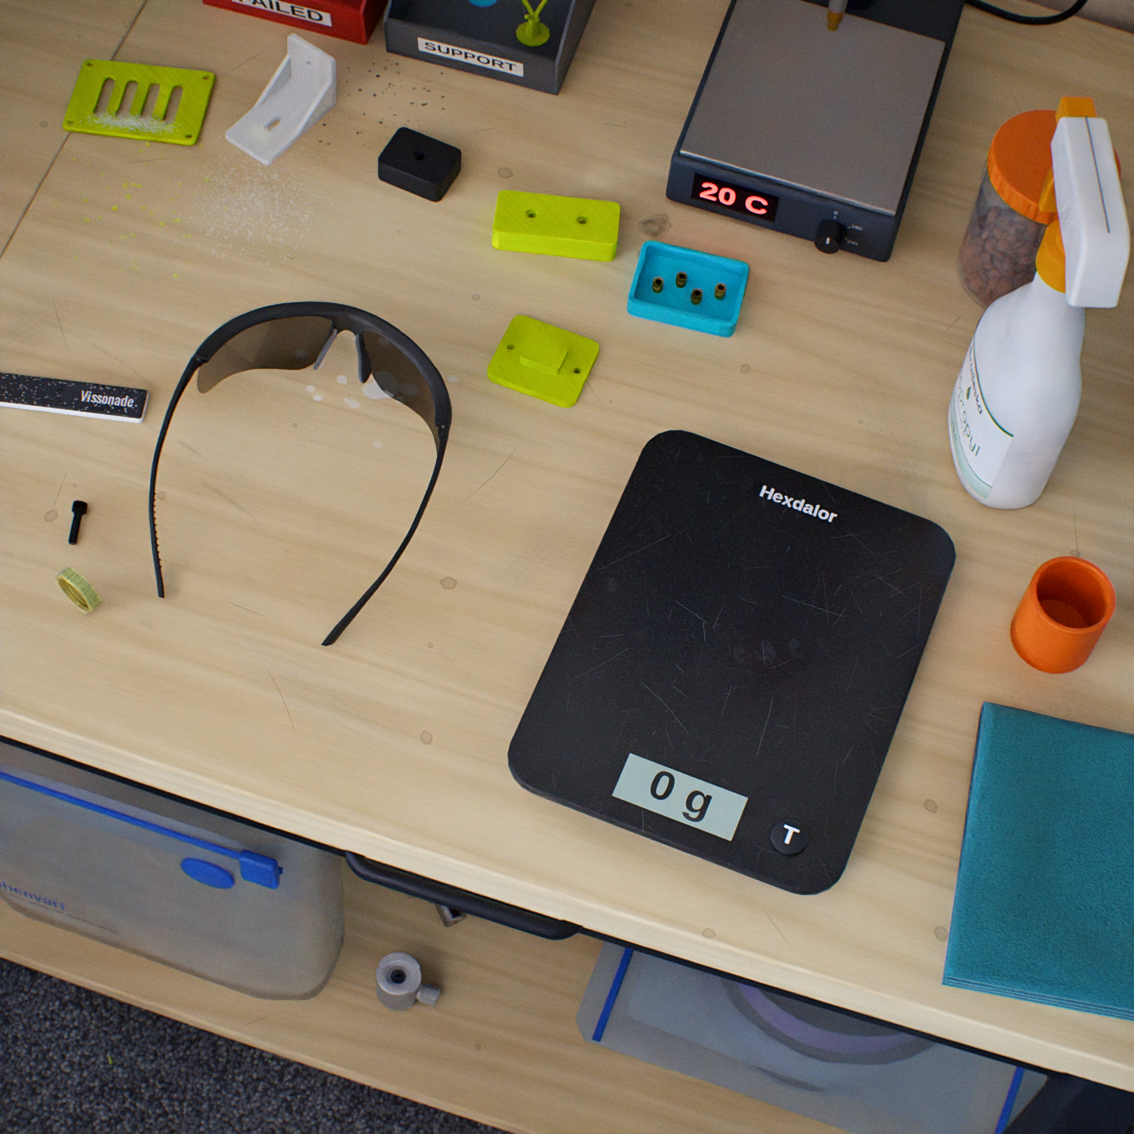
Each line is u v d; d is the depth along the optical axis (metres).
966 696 1.171
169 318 1.253
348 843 1.134
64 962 1.677
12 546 1.180
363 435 1.224
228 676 1.152
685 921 1.104
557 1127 1.641
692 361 1.259
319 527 1.196
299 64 1.319
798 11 1.328
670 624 1.161
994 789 1.132
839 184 1.267
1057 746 1.147
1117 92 1.377
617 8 1.382
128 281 1.264
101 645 1.156
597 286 1.280
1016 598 1.201
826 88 1.301
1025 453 1.173
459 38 1.317
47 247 1.272
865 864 1.124
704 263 1.285
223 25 1.358
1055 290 1.100
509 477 1.217
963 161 1.341
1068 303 1.067
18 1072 1.853
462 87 1.344
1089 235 1.041
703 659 1.152
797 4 1.331
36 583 1.170
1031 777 1.137
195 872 1.467
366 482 1.210
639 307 1.263
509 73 1.337
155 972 1.678
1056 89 1.374
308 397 1.234
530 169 1.317
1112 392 1.268
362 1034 1.666
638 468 1.203
